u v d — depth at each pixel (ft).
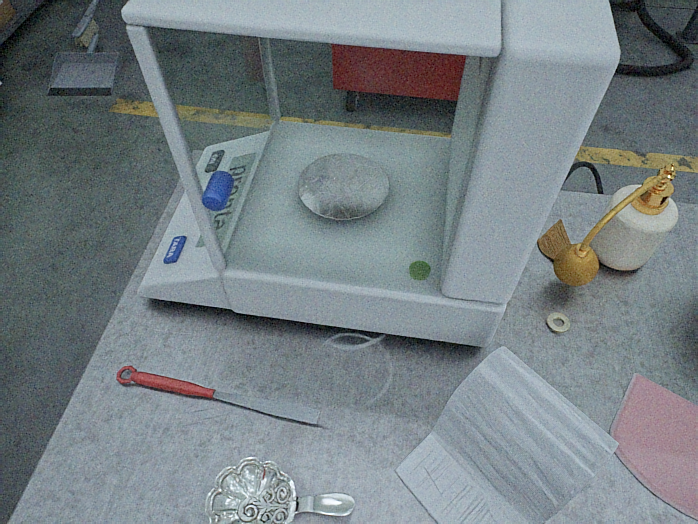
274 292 1.471
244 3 0.866
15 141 6.285
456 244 1.191
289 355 1.575
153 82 0.955
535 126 0.901
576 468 1.155
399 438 1.430
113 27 7.739
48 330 4.794
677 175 5.944
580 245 1.549
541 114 0.881
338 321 1.546
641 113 6.581
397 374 1.539
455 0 0.871
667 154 6.143
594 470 1.145
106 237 5.429
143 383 1.500
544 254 1.797
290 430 1.443
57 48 7.417
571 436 1.184
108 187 5.847
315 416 1.445
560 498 1.165
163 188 5.839
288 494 1.326
